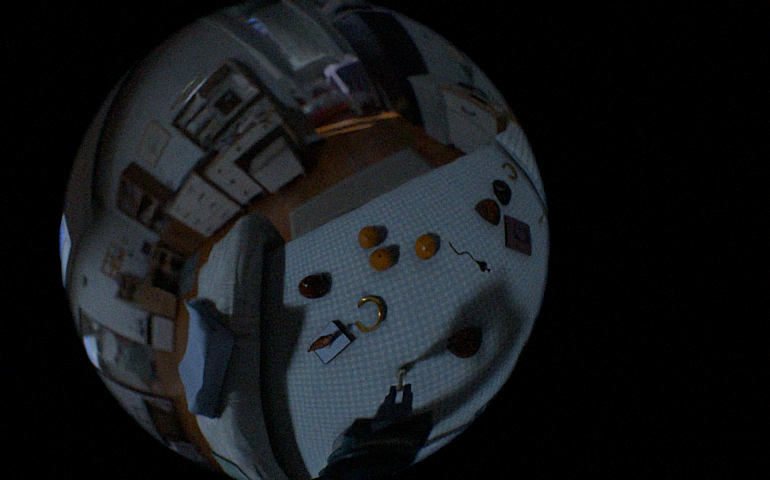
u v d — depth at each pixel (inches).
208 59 26.88
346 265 15.51
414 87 25.93
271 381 13.49
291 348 14.52
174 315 82.78
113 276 58.71
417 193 14.06
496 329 4.56
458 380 4.92
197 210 71.07
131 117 28.76
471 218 9.60
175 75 25.97
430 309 9.50
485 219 8.23
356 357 11.02
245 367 12.21
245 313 15.32
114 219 68.57
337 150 61.49
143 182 56.32
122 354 64.25
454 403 3.60
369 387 9.03
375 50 23.62
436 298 9.56
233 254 18.32
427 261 11.22
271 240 25.10
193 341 15.05
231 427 7.15
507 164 6.16
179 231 85.82
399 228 13.86
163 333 71.60
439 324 8.52
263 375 14.37
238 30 18.94
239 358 12.37
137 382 78.02
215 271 20.40
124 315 56.99
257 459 4.57
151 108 33.01
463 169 11.29
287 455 6.64
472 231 9.26
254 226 21.22
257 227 21.29
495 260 6.86
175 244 94.48
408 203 14.27
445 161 32.01
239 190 67.52
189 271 98.03
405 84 30.13
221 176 60.02
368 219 16.39
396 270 12.49
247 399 10.14
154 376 83.92
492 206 7.11
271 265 21.31
